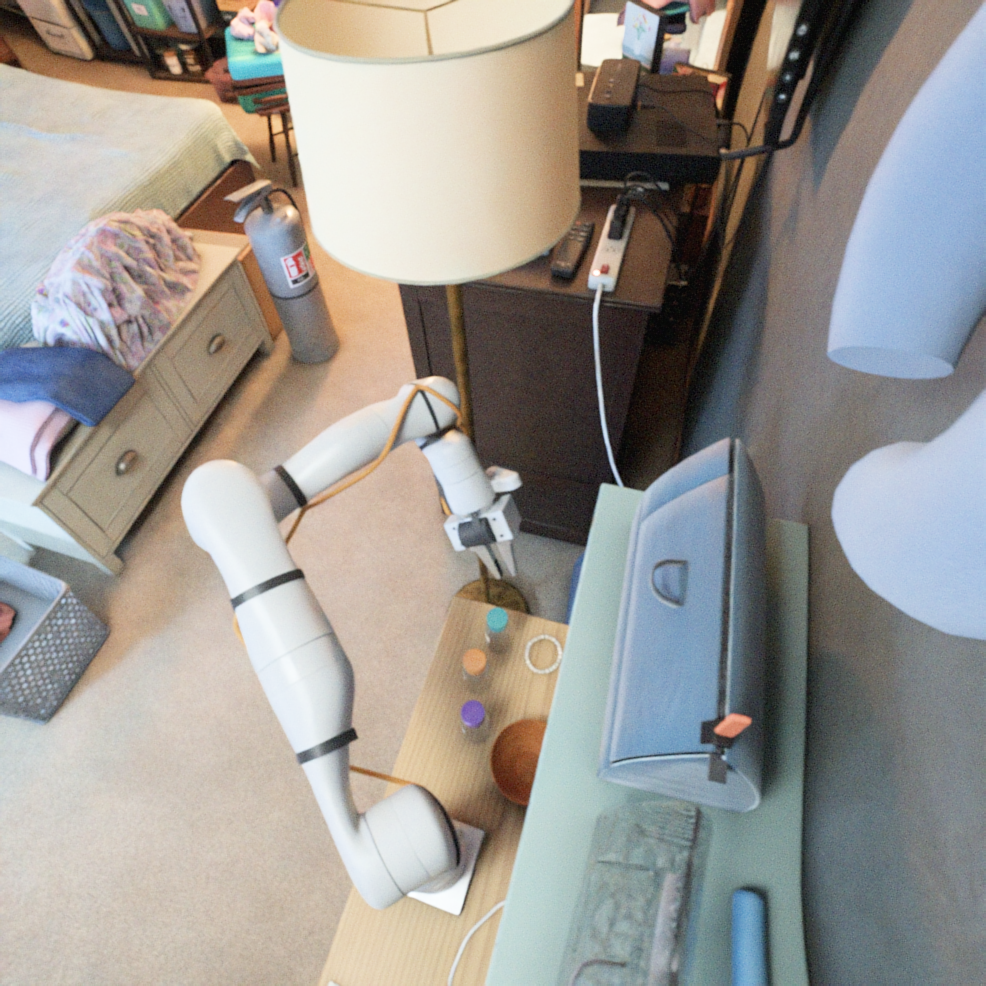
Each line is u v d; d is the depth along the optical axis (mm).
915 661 361
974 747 298
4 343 1869
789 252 984
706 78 1526
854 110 766
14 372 1710
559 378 1428
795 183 1041
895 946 338
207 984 1410
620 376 1360
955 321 278
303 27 657
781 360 890
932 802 320
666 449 2221
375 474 2234
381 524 2108
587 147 1348
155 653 1887
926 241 269
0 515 1872
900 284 280
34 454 1651
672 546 483
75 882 1544
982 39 239
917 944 323
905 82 621
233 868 1538
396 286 2856
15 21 4973
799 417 734
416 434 834
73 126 2587
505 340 1381
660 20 1487
